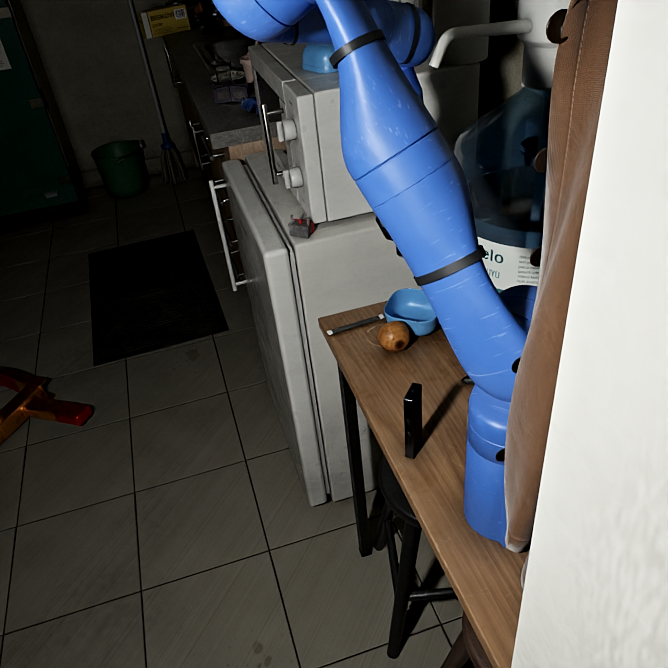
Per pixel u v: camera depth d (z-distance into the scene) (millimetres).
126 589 1609
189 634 1498
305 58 1236
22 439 2088
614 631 299
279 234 1299
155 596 1586
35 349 2492
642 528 255
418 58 814
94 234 3266
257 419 2058
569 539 319
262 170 1557
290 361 1397
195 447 1984
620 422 251
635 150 204
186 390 2207
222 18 2741
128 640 1501
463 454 903
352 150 569
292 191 1392
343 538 1669
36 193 3285
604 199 225
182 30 2745
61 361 2412
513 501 532
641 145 201
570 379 279
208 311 2582
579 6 348
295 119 1172
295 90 1148
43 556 1713
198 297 2676
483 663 960
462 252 574
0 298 2836
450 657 1149
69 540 1746
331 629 1475
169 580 1618
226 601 1557
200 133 2642
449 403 988
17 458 2019
